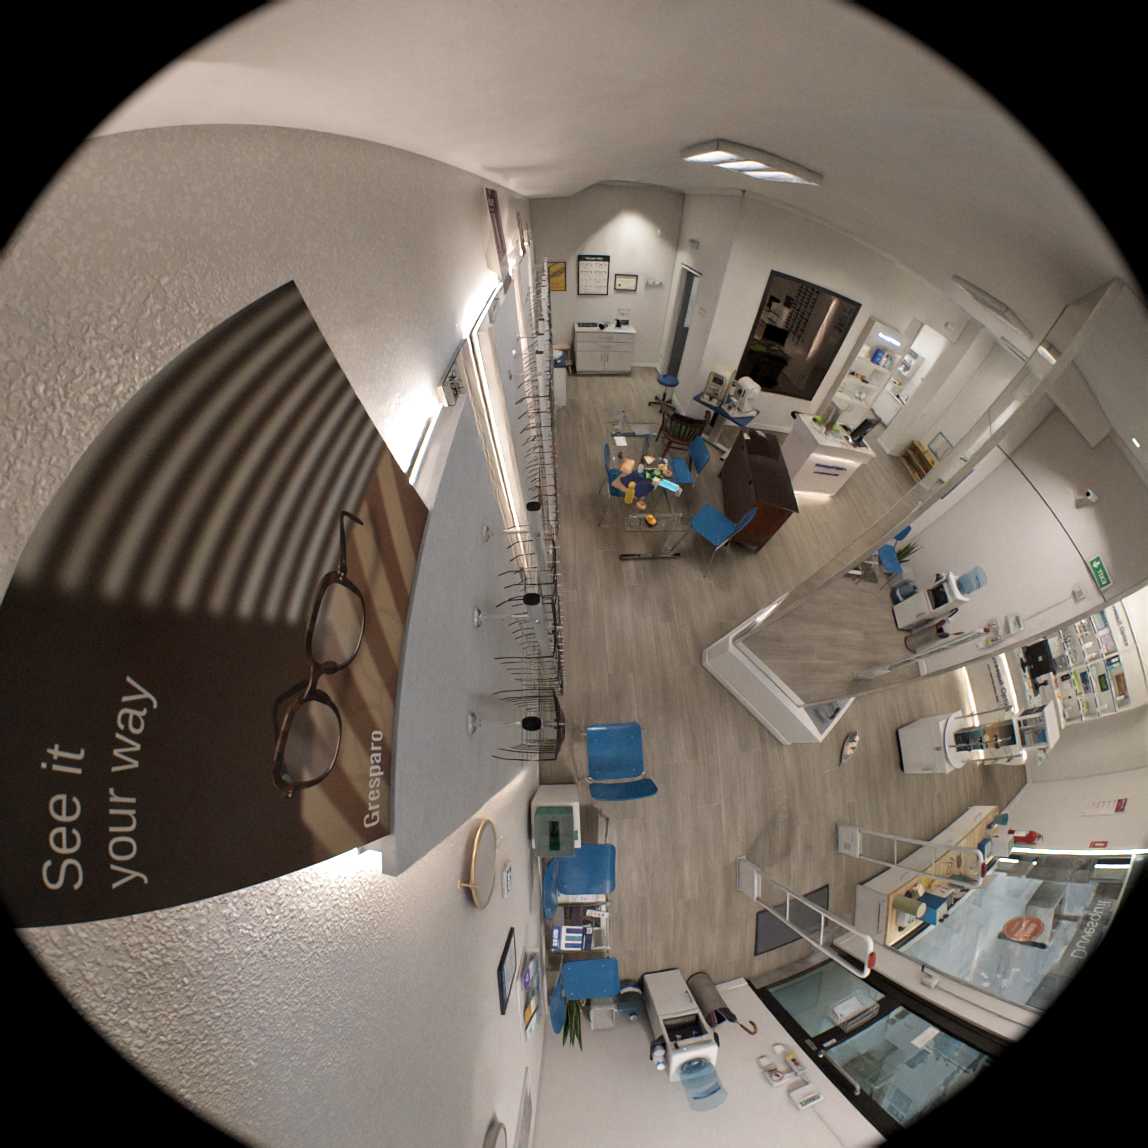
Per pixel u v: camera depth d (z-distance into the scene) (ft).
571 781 7.494
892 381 13.978
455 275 2.066
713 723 8.023
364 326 1.055
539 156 1.445
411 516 1.239
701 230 7.871
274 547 0.556
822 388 11.282
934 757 5.176
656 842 6.592
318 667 0.671
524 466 5.296
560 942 4.398
